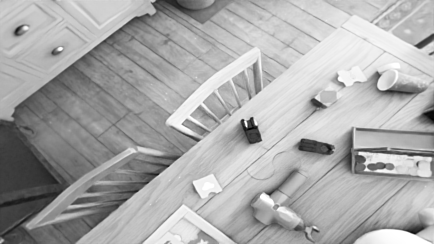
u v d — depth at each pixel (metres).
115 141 1.620
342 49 0.839
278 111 0.812
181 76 1.679
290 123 0.800
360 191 0.736
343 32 0.852
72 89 1.733
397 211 0.716
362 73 0.807
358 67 0.813
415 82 0.734
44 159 1.460
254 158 0.786
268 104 0.820
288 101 0.816
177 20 1.778
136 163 1.574
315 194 0.746
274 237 0.730
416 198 0.719
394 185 0.732
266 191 0.760
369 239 0.605
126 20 1.679
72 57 1.623
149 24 1.793
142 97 1.671
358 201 0.731
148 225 0.770
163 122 1.618
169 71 1.696
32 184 1.405
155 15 1.805
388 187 0.732
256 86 1.028
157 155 0.858
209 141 0.811
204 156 0.802
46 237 1.523
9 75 1.424
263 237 0.733
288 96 0.820
